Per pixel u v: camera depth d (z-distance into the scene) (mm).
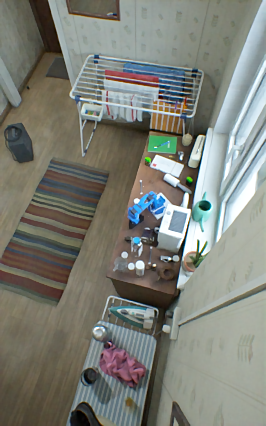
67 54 2661
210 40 2216
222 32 2148
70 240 2756
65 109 3515
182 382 969
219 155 1883
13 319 2476
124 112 2476
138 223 1858
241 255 604
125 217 1897
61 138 3321
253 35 1369
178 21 2158
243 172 1379
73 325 2429
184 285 1531
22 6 3419
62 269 2634
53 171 3115
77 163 3146
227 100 1714
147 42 2360
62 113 3489
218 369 589
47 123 3431
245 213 648
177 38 2267
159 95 2521
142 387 1478
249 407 415
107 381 1497
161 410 1377
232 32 2133
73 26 2417
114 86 2400
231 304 597
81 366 2295
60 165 3145
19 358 2344
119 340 1577
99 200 2940
